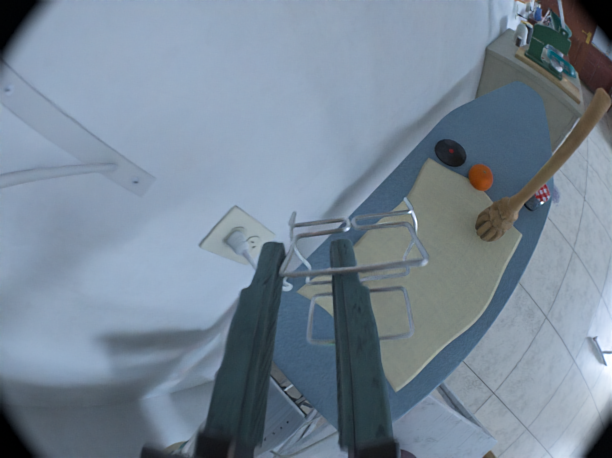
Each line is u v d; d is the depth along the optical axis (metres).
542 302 0.748
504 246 0.285
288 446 0.401
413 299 0.315
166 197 0.178
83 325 0.163
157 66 0.097
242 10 0.101
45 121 0.051
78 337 0.160
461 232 0.321
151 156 0.142
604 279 0.483
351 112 0.271
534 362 0.642
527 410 0.521
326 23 0.148
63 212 0.099
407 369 0.280
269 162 0.243
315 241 0.481
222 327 0.458
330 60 0.188
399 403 0.262
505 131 0.339
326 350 0.329
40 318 0.099
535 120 0.313
